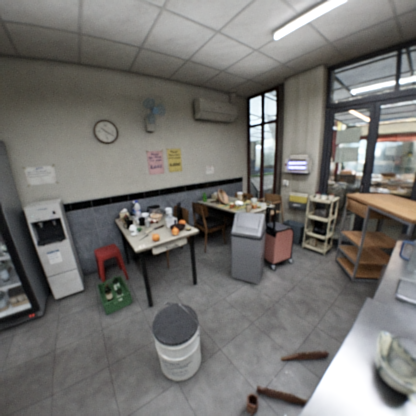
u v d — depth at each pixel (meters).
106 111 2.206
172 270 2.444
